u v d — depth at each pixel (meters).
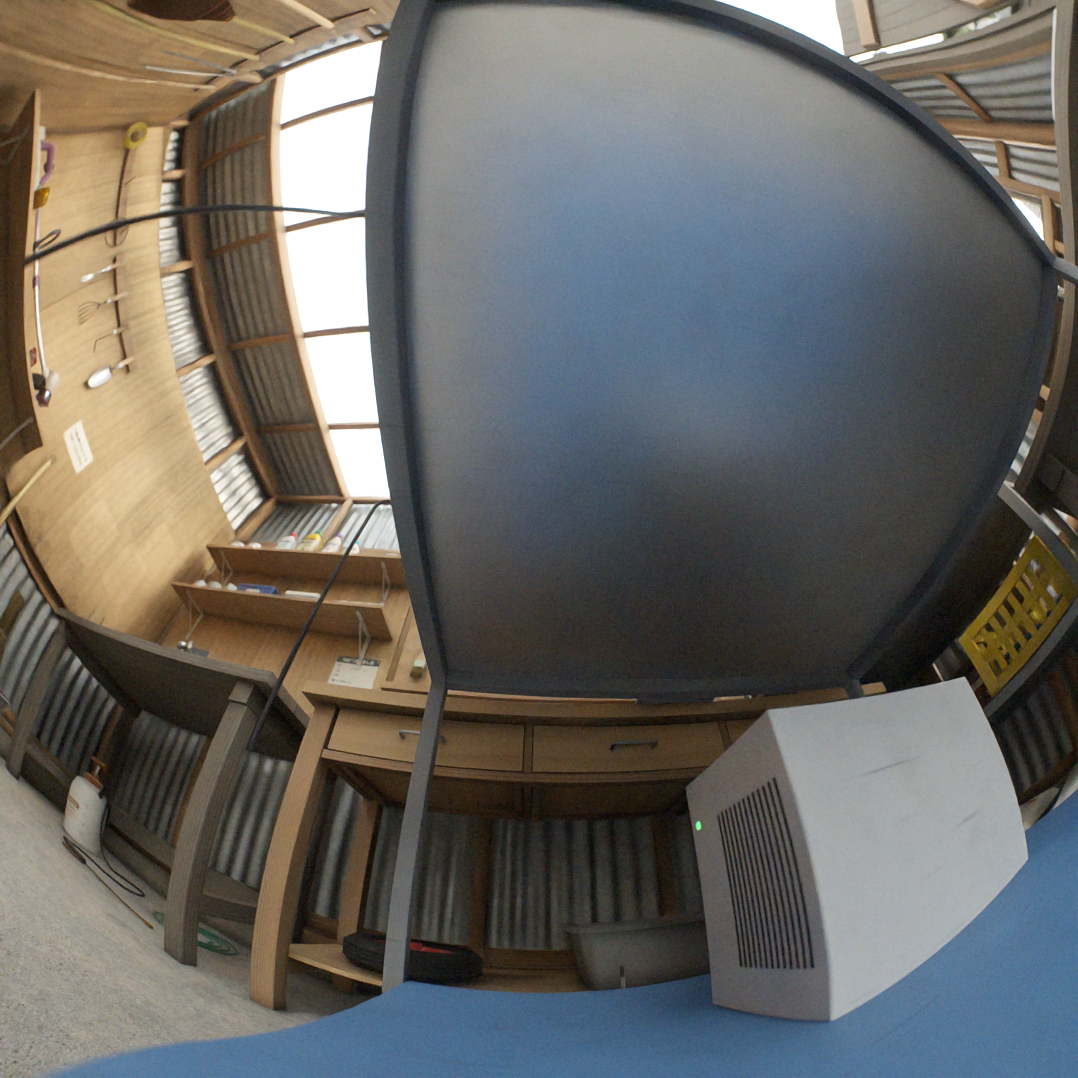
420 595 0.584
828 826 0.219
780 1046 0.077
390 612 1.796
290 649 1.555
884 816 0.216
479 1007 0.258
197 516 1.730
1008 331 0.294
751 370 0.400
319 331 1.806
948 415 0.406
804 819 0.226
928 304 0.313
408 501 0.476
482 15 0.136
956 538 0.538
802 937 0.169
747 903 0.251
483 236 0.315
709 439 0.458
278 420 2.243
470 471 0.487
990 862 0.136
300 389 2.110
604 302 0.360
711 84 0.196
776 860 0.238
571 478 0.495
